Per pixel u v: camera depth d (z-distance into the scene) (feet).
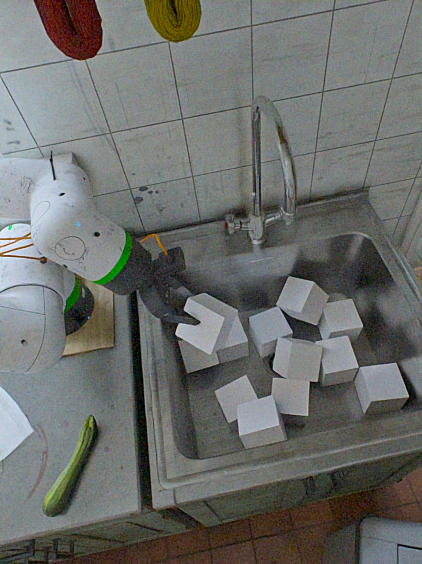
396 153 3.216
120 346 2.913
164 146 2.774
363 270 3.532
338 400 3.358
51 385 2.780
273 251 3.350
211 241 3.431
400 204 3.726
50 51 2.171
